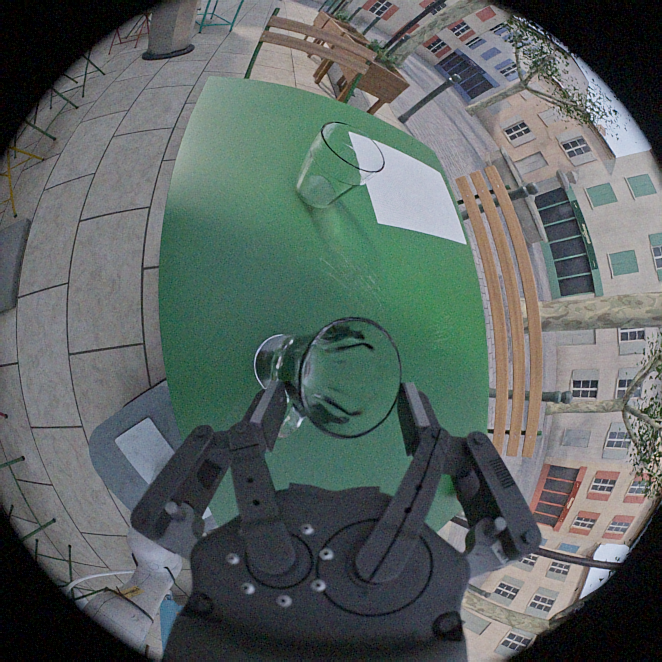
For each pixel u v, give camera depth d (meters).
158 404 0.456
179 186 0.170
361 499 0.058
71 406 0.451
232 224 0.201
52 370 0.410
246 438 0.082
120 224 0.600
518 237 0.667
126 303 0.632
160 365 0.695
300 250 0.236
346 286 0.262
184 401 0.170
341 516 0.053
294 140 0.241
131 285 0.643
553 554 0.302
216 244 0.193
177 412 0.165
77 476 0.389
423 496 0.051
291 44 0.276
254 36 0.837
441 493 0.349
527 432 0.683
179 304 0.174
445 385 0.350
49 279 0.403
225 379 0.191
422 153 0.410
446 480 0.356
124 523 0.460
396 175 0.337
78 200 0.447
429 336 0.332
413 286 0.322
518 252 0.682
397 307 0.301
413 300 0.319
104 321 0.577
